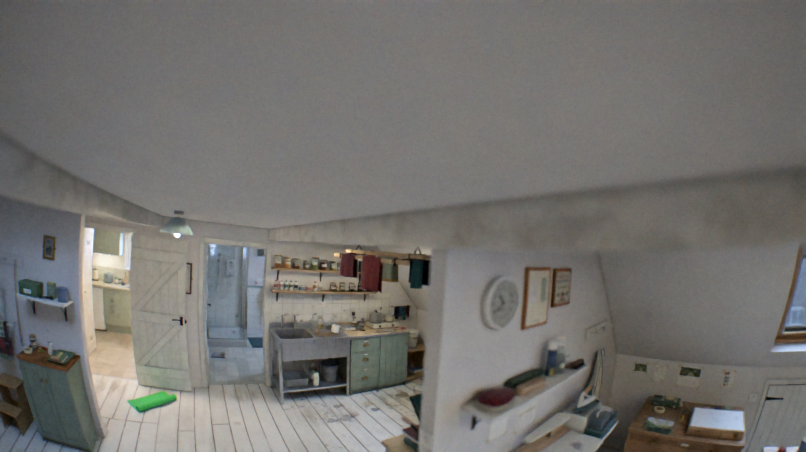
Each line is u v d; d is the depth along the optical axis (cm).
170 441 182.7
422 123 41.8
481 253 139.0
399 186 84.4
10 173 30.0
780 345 120.2
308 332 390.3
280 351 337.3
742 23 11.4
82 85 22.0
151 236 296.4
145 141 46.7
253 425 264.1
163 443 174.6
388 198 104.6
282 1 18.3
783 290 108.7
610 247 66.1
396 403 378.0
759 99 18.6
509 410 120.6
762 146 27.7
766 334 127.2
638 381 237.2
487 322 136.5
